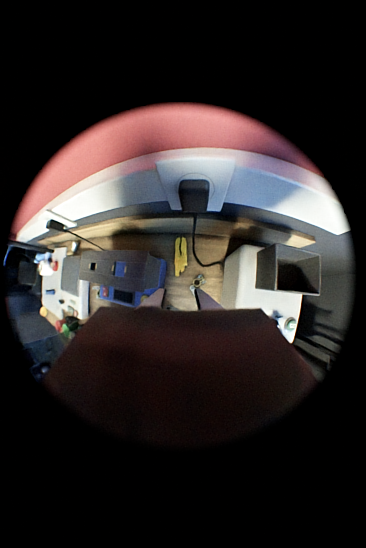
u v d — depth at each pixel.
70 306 0.309
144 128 0.055
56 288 0.392
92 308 0.347
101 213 0.227
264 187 0.081
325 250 0.195
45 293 0.413
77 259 0.302
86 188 0.102
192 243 0.270
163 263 0.266
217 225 0.229
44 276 0.434
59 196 0.123
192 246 0.278
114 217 0.254
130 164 0.089
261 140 0.051
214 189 0.098
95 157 0.079
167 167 0.076
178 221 0.236
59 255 0.397
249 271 0.156
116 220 0.251
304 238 0.168
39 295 0.711
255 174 0.070
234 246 0.274
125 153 0.083
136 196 0.129
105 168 0.101
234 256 0.195
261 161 0.064
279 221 0.173
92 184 0.100
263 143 0.053
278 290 0.103
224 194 0.103
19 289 1.612
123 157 0.089
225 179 0.081
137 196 0.129
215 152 0.072
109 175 0.094
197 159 0.065
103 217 0.249
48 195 0.117
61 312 0.383
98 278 0.194
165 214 0.226
